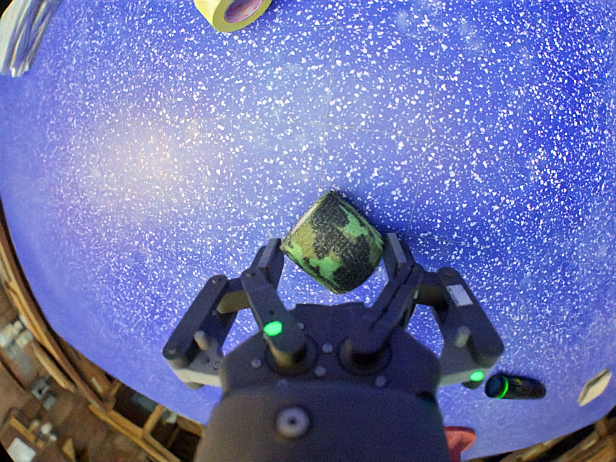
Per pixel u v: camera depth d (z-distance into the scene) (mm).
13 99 191
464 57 126
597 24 71
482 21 111
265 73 154
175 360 83
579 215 147
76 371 684
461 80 134
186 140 182
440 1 112
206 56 153
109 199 222
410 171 166
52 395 798
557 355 210
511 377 227
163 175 199
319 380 76
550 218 155
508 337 208
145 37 148
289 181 183
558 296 180
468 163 155
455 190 165
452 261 186
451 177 162
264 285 124
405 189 171
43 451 508
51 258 314
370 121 157
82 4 128
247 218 201
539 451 1049
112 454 1174
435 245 184
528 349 211
